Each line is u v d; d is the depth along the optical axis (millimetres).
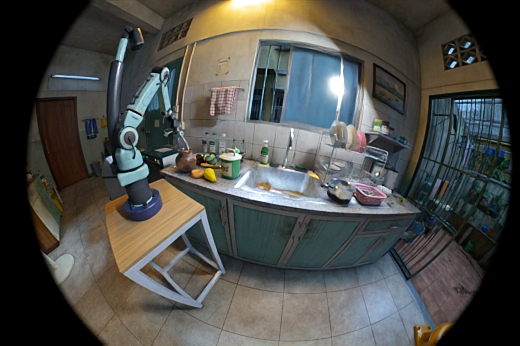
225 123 997
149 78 195
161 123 1110
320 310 392
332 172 671
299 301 492
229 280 622
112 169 154
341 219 504
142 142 1286
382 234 514
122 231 144
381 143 819
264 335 234
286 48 2481
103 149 1035
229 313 359
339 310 351
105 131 1009
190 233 792
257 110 3386
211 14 532
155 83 224
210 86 888
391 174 726
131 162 197
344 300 423
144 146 1303
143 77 876
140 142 1298
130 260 98
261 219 573
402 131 711
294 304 470
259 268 783
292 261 700
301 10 471
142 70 818
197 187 545
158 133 1169
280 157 1033
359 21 379
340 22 455
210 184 564
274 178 971
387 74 556
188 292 409
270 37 661
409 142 718
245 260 778
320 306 425
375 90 665
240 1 452
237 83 858
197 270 618
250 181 743
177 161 559
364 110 762
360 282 539
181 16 488
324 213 485
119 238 120
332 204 527
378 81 620
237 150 797
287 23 572
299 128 952
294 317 365
